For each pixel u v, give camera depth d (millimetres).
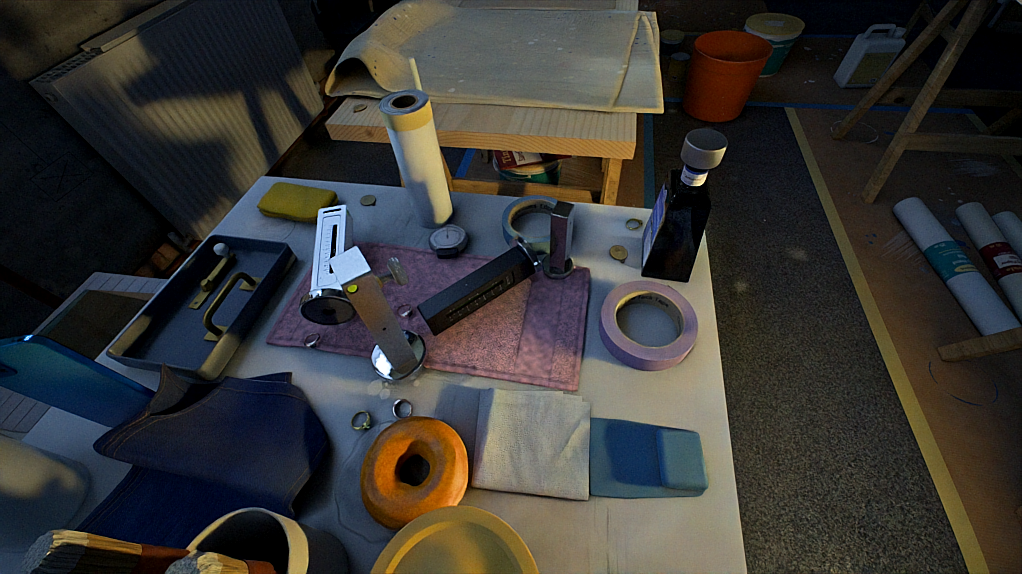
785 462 1064
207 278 546
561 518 363
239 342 491
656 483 373
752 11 2837
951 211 1575
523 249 476
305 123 1990
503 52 913
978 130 1872
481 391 436
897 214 1543
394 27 962
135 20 1272
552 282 520
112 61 1185
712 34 1992
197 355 484
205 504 381
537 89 796
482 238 581
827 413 1135
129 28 1232
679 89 2249
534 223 594
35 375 343
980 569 909
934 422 1105
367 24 2264
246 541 310
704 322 478
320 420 430
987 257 1390
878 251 1475
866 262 1448
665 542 347
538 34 963
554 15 1030
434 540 283
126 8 1297
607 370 448
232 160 1616
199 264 560
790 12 2790
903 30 1963
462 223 602
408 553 279
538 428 409
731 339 1293
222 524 281
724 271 1460
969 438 1076
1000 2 2681
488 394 430
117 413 413
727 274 1451
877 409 1135
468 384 447
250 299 500
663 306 485
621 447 394
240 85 1607
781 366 1227
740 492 1027
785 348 1263
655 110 737
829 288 1390
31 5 1076
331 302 456
